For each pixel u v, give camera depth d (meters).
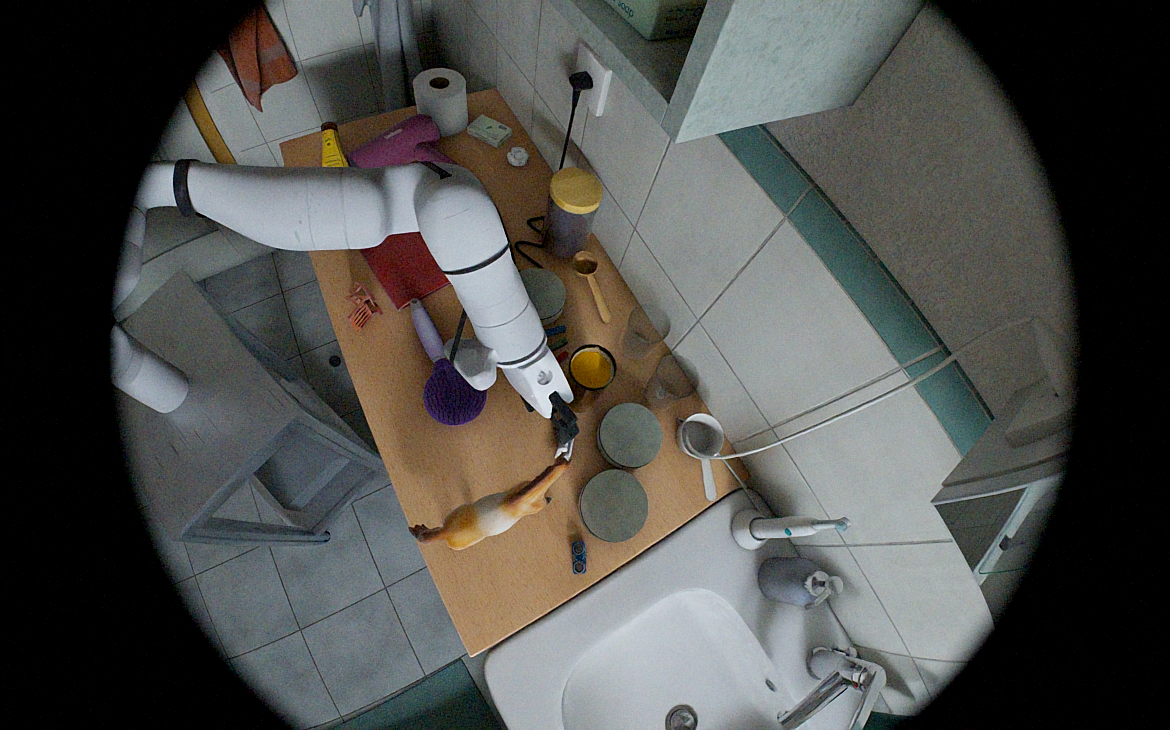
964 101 0.267
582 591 0.607
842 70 0.290
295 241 0.319
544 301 0.748
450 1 1.041
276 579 1.202
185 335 0.750
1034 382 0.297
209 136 1.122
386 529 1.334
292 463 1.137
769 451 0.653
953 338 0.352
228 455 0.685
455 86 0.846
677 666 0.697
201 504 0.642
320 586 1.224
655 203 0.654
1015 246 0.278
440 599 1.282
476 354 0.469
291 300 1.583
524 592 0.588
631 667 0.684
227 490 0.686
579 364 0.598
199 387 0.719
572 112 0.695
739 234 0.529
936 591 0.450
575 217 0.827
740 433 0.703
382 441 0.635
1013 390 0.316
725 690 0.689
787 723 0.508
